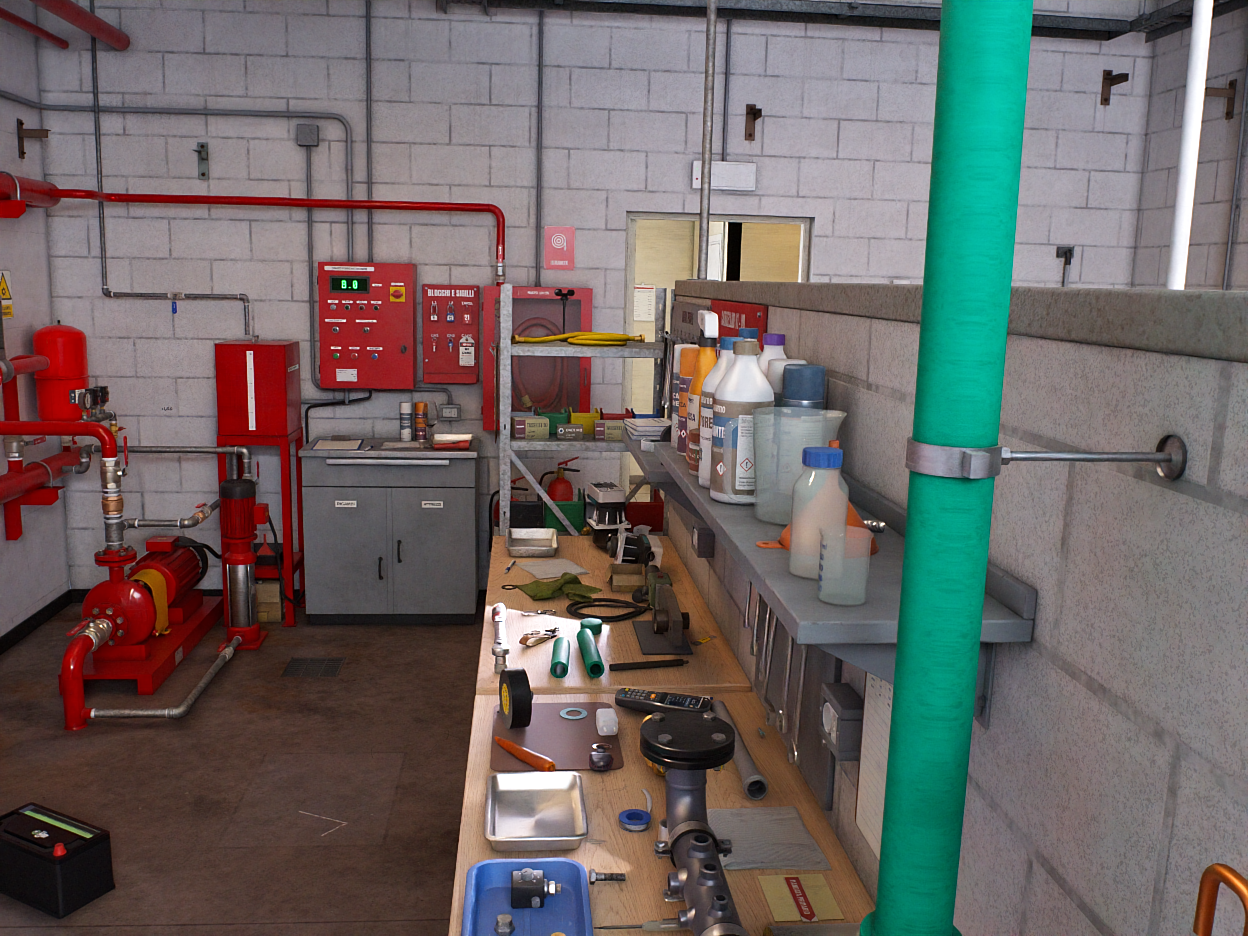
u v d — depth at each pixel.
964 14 0.726
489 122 5.306
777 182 5.488
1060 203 5.641
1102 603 0.918
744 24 5.333
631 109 5.357
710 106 3.332
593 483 3.522
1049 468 1.014
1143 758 0.852
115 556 4.378
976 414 0.765
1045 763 1.014
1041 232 5.660
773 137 5.445
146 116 5.154
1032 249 5.672
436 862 3.175
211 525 5.535
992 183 0.737
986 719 1.137
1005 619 1.038
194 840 3.252
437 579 5.265
